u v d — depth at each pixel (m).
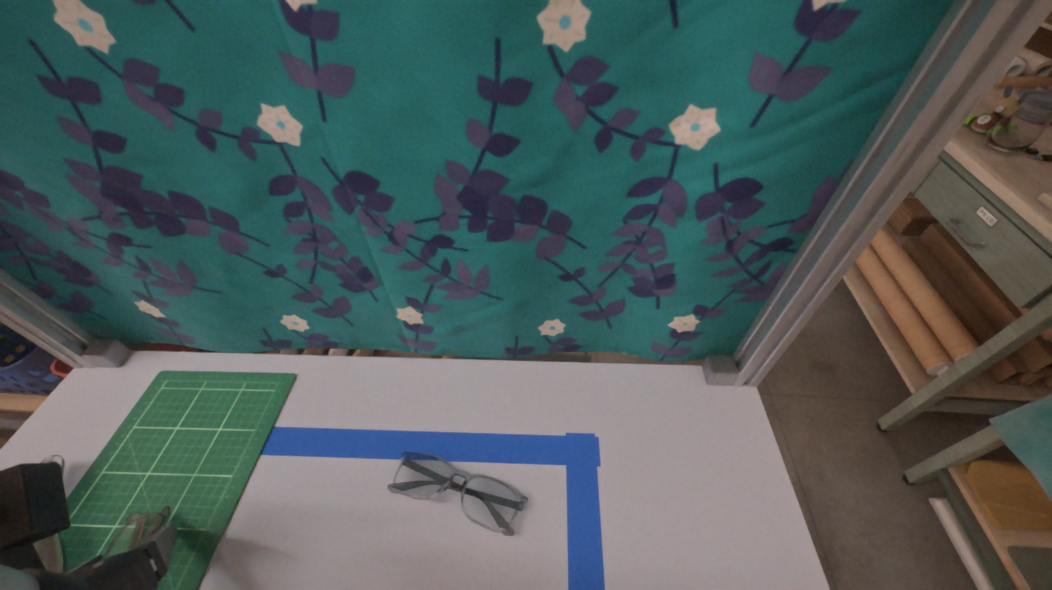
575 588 0.365
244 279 0.445
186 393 0.497
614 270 0.422
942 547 1.135
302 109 0.304
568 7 0.252
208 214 0.381
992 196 1.031
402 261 0.411
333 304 0.474
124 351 0.532
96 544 0.391
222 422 0.471
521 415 0.475
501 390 0.496
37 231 0.407
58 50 0.280
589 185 0.347
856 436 1.345
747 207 0.344
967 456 1.070
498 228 0.373
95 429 0.471
